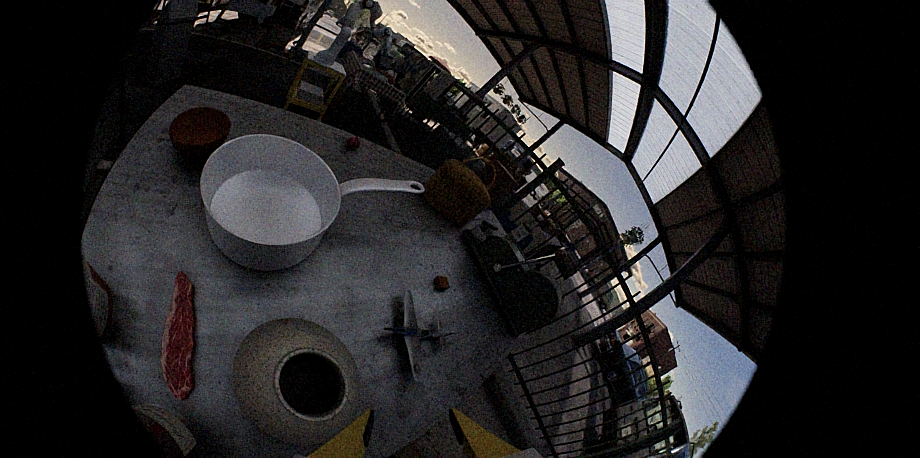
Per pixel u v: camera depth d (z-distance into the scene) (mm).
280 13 2091
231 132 248
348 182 298
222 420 60
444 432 802
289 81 1851
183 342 74
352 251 332
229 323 135
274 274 212
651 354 592
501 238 581
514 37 4885
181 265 113
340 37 1155
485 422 993
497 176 922
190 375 61
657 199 4825
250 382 93
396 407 206
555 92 6894
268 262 191
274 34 2004
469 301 475
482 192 615
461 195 613
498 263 555
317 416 93
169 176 123
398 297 341
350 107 2602
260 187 254
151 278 69
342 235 337
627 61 2436
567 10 2397
